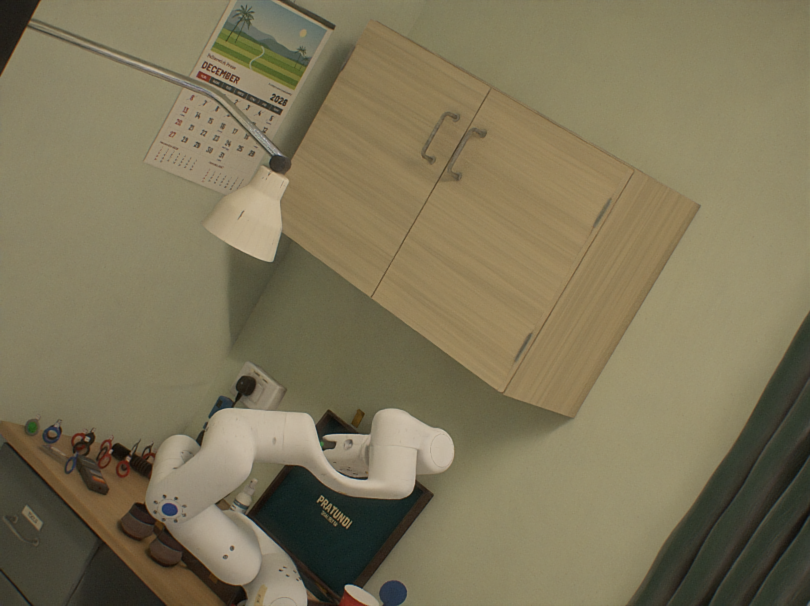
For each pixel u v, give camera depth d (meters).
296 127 4.153
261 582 3.059
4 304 3.865
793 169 3.529
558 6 3.979
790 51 3.593
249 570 3.022
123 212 3.951
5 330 3.900
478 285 3.592
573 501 3.667
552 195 3.530
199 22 3.837
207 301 4.235
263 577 3.068
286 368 4.234
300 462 2.900
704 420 3.524
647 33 3.816
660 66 3.776
